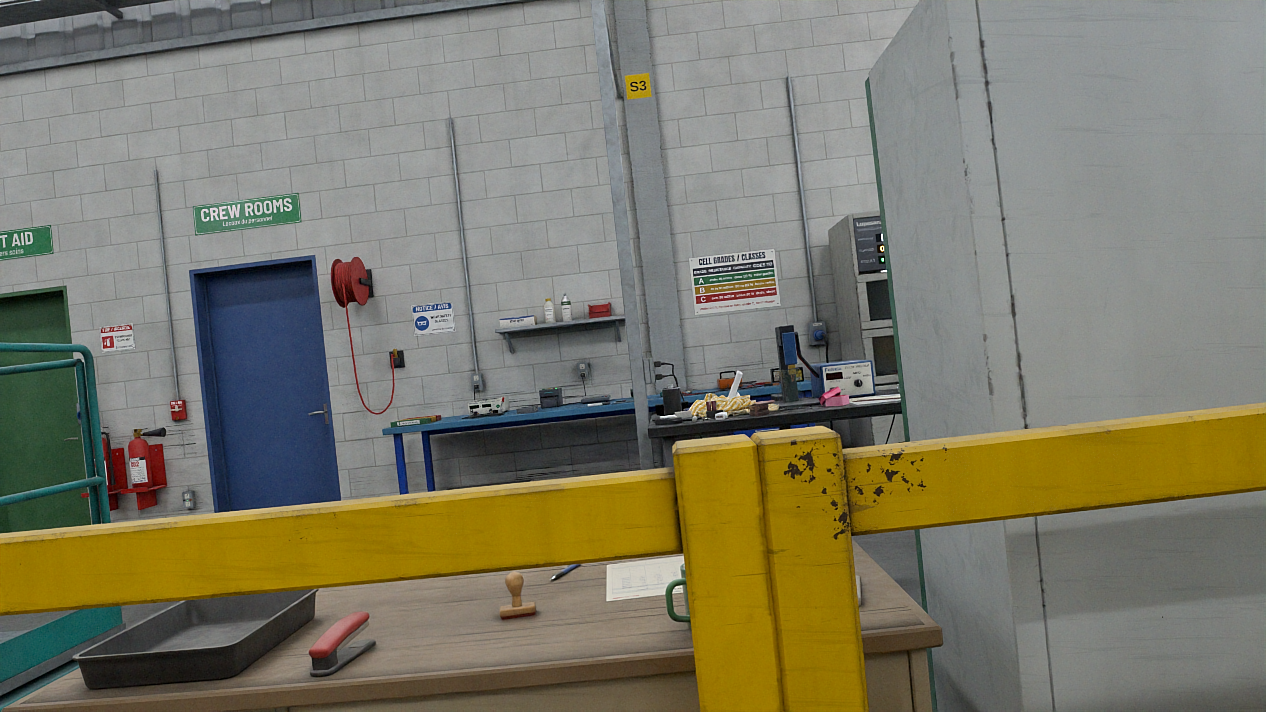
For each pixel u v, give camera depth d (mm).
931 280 1593
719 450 1034
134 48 6251
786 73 6103
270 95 6246
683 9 6132
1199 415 1037
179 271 6270
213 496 6258
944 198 1471
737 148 6116
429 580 1854
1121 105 1349
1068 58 1352
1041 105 1354
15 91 6323
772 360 6105
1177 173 1346
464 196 6190
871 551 4666
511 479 6174
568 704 1266
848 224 5359
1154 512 1346
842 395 3386
